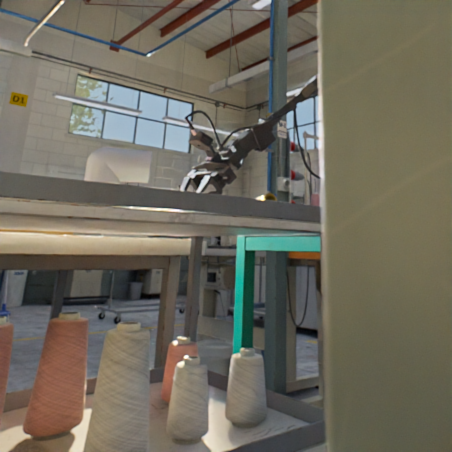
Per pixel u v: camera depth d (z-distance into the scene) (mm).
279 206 756
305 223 788
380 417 95
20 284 6228
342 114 121
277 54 2751
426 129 102
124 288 7625
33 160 7142
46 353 738
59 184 538
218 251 2916
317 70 8767
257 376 779
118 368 639
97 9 8420
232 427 758
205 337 3187
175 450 668
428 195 98
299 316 4497
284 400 835
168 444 687
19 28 7439
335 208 116
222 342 2749
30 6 7639
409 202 101
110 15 8565
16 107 7149
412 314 95
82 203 551
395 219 103
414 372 92
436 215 96
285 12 2879
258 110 9886
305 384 2627
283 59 2769
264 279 6113
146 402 649
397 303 98
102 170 678
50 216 526
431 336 91
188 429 684
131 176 695
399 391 93
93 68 8021
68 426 711
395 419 93
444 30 104
